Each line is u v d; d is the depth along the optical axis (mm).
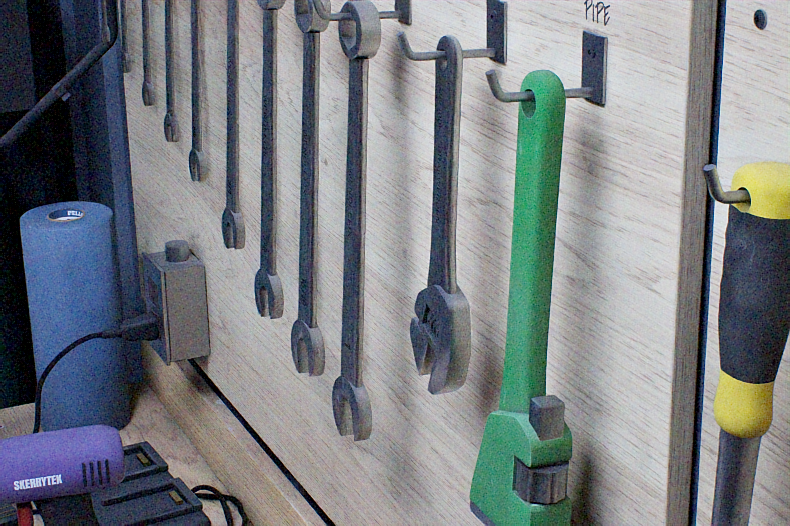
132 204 2148
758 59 772
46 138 2571
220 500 1745
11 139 1969
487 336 1103
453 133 1010
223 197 1625
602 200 930
